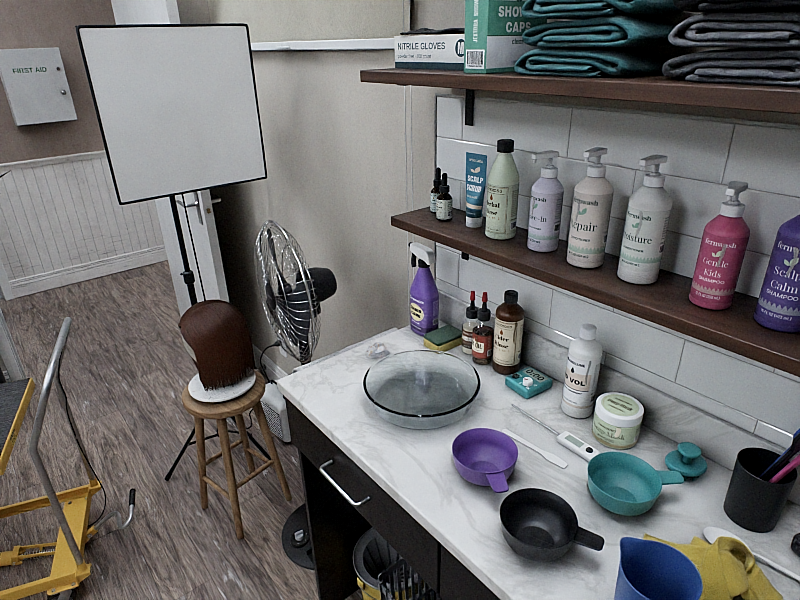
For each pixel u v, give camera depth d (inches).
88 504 76.96
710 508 36.02
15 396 67.33
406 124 56.87
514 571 32.15
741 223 31.21
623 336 43.68
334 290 61.89
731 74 25.50
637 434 41.17
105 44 53.40
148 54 55.97
